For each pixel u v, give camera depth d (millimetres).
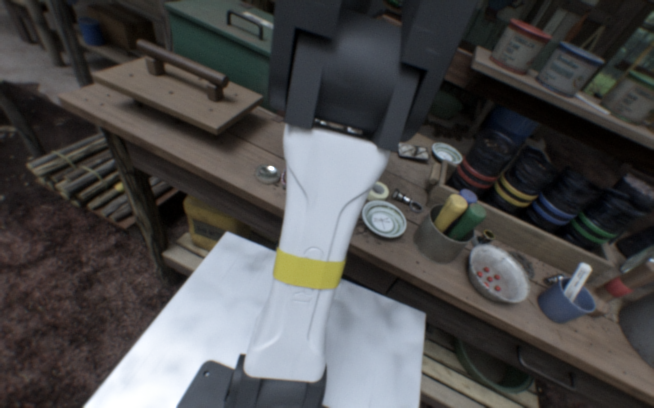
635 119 616
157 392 319
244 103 629
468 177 624
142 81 577
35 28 1815
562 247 625
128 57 1772
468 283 556
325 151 163
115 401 305
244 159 611
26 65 1763
